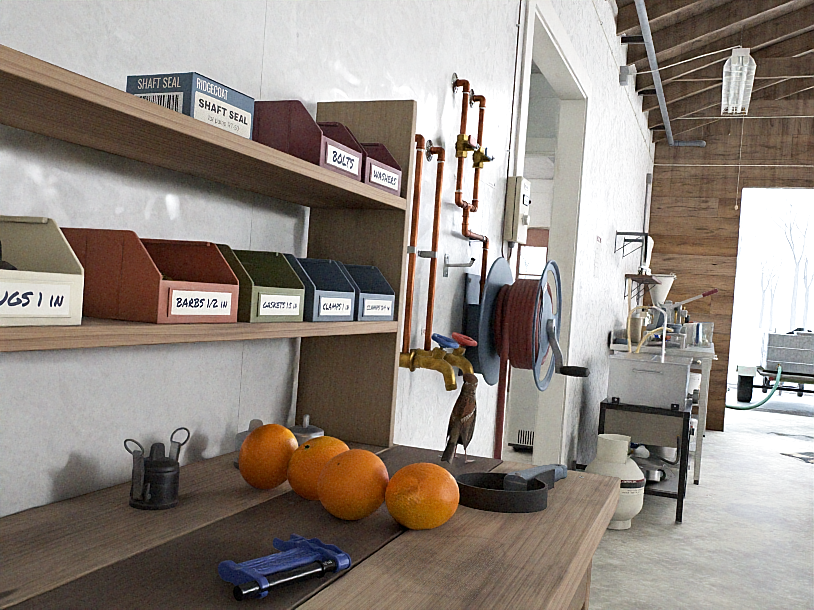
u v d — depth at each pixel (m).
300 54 1.257
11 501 0.791
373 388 1.265
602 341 5.119
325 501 0.833
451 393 2.143
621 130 5.230
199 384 1.071
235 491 0.929
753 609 3.015
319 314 1.005
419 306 1.857
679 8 4.514
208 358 1.086
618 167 5.227
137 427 0.960
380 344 1.261
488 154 2.016
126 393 0.937
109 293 0.743
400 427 1.799
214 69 1.050
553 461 3.857
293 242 1.281
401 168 1.251
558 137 3.861
